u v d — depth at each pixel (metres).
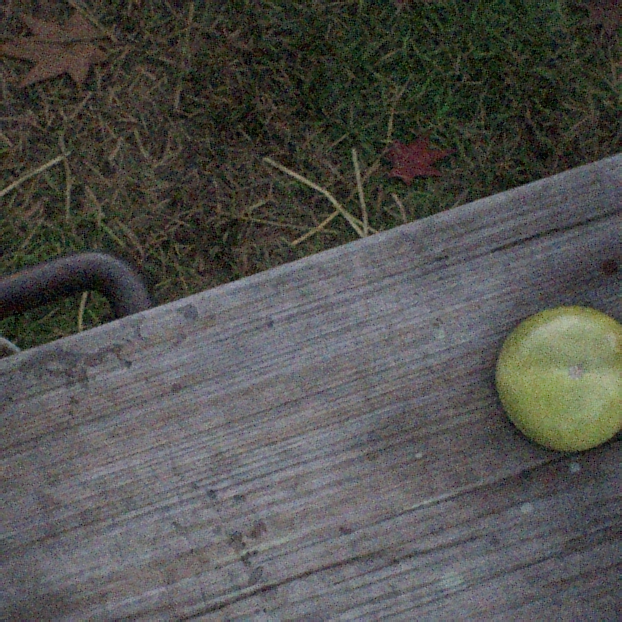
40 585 0.383
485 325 0.397
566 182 0.405
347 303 0.398
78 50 1.272
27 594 0.383
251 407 0.392
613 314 0.397
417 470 0.389
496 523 0.387
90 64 1.267
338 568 0.384
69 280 0.494
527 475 0.389
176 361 0.395
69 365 0.395
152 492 0.388
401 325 0.397
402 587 0.383
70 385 0.394
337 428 0.391
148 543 0.386
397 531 0.386
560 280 0.399
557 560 0.385
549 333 0.382
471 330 0.397
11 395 0.393
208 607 0.382
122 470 0.389
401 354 0.395
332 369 0.394
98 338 0.396
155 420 0.392
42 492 0.388
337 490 0.388
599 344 0.380
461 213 0.403
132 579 0.384
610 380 0.378
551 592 0.383
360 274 0.399
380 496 0.388
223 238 1.237
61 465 0.389
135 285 0.494
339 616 0.382
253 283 0.399
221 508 0.387
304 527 0.386
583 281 0.399
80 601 0.383
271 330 0.396
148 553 0.385
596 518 0.387
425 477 0.389
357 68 1.268
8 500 0.388
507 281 0.399
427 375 0.394
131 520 0.387
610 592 0.383
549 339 0.381
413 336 0.396
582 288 0.399
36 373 0.394
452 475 0.389
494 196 0.405
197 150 1.252
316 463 0.390
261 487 0.388
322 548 0.385
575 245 0.401
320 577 0.384
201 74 1.263
